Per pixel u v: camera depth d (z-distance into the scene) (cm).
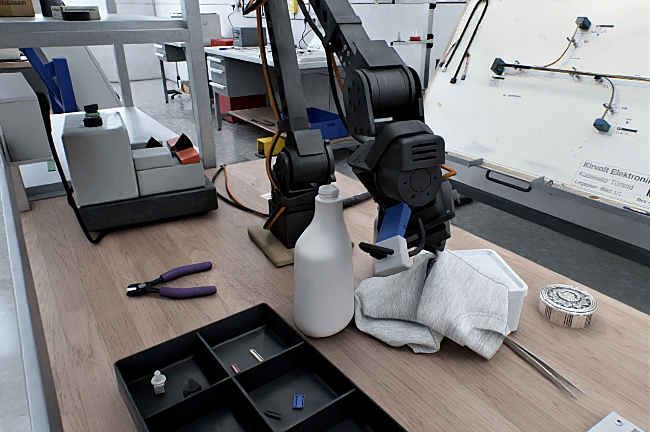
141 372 57.9
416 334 61.6
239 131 535.0
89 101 319.4
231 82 485.3
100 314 70.7
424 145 53.7
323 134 415.6
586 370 59.4
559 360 61.0
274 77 509.8
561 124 215.0
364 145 59.8
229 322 63.5
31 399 19.6
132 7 852.7
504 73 244.3
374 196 58.4
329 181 83.3
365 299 68.1
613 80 203.6
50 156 63.2
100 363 61.1
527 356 60.7
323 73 471.4
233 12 592.6
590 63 212.9
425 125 54.3
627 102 197.2
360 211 104.9
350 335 65.7
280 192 82.0
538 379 58.0
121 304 73.0
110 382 58.0
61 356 62.4
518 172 223.9
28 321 24.4
